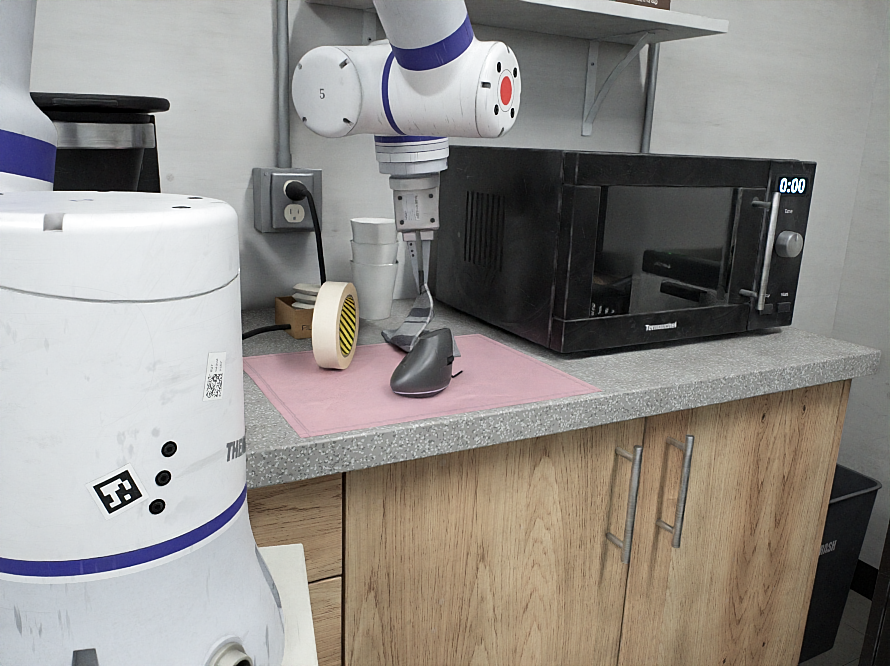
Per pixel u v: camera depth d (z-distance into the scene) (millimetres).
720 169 1079
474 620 938
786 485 1194
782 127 1802
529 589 971
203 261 364
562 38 1447
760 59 1713
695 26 1290
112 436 346
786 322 1236
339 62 799
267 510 762
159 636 378
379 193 1342
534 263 1057
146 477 360
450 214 1265
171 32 1118
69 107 743
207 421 382
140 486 358
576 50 1469
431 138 955
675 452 1045
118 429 346
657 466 1033
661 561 1088
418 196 1001
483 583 930
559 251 1002
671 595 1119
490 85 752
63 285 322
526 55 1418
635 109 1574
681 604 1137
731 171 1090
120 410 345
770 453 1153
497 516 914
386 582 857
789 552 1246
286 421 773
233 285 396
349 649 855
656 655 1137
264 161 1230
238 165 1212
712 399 994
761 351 1128
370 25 1255
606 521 1011
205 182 1194
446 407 831
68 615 359
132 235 331
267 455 704
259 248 1261
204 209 369
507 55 775
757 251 1165
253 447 705
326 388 876
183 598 386
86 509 349
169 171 1164
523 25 1341
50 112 747
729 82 1684
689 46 1603
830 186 1943
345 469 749
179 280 352
